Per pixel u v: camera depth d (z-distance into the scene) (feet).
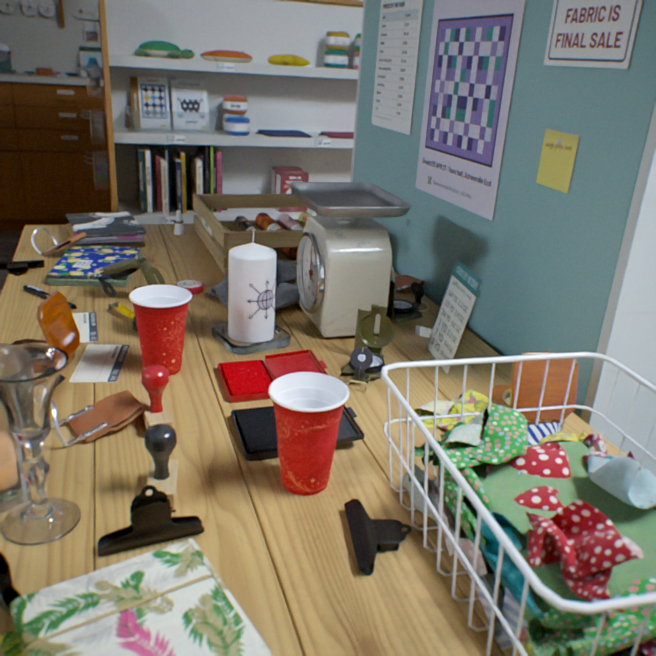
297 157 10.474
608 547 1.590
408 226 4.653
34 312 3.628
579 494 2.033
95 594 1.629
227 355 3.280
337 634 1.762
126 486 2.283
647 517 1.951
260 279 3.241
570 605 1.327
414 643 1.751
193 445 2.537
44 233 5.036
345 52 9.686
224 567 1.961
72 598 1.614
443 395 3.038
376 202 3.588
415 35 4.353
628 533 1.879
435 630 1.794
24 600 1.598
